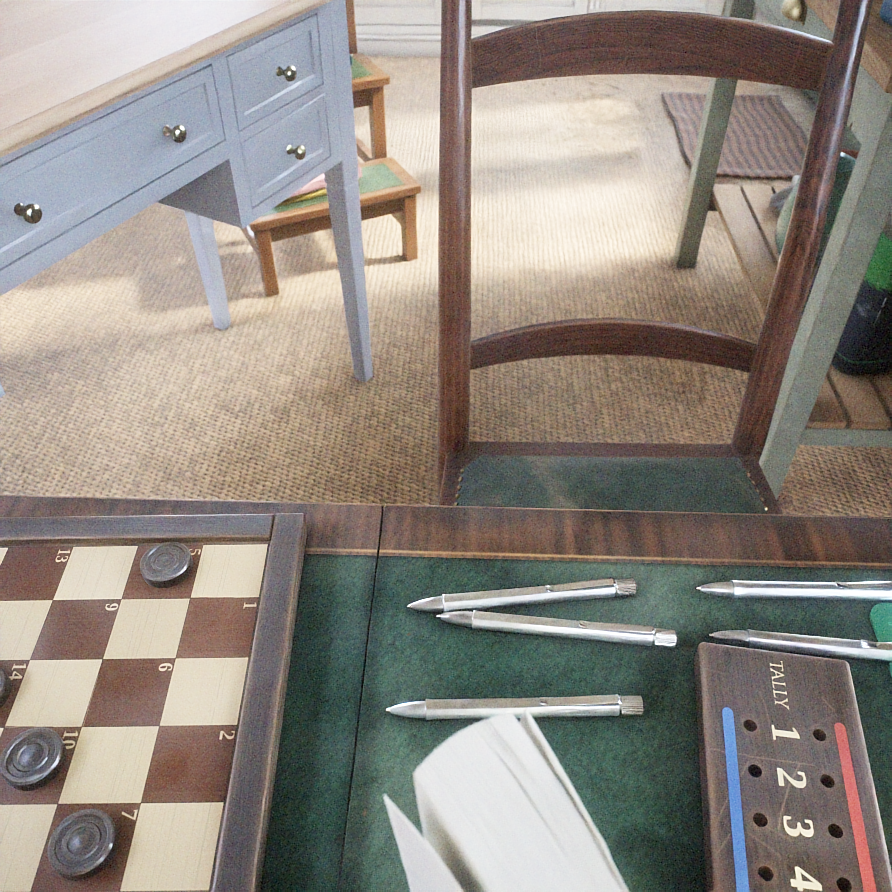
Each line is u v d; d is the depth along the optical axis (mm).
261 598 484
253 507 557
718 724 426
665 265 2113
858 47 740
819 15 1181
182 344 1881
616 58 783
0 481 1576
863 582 497
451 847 242
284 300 2005
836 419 1388
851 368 1453
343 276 1610
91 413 1714
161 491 1557
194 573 503
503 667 470
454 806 235
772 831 387
